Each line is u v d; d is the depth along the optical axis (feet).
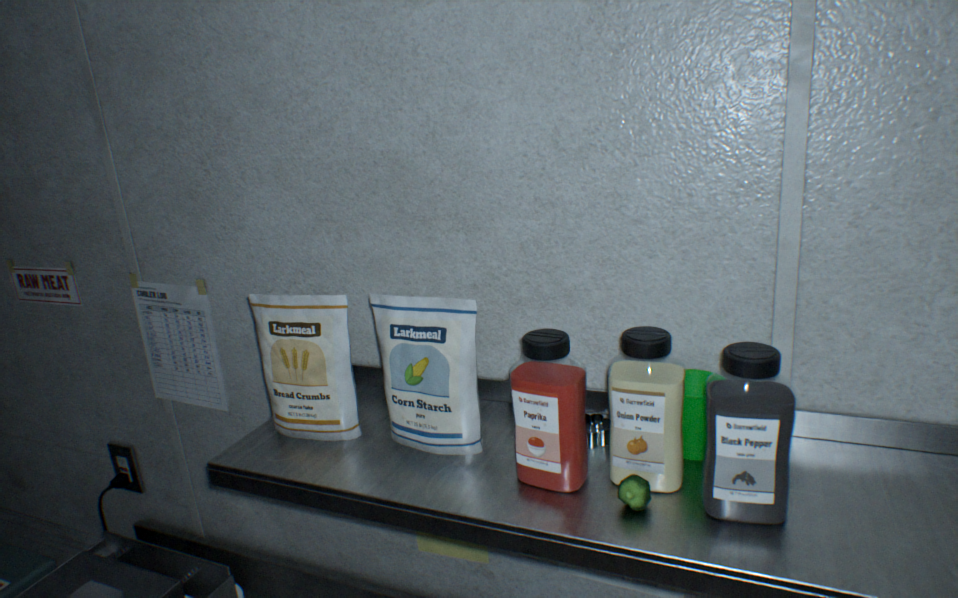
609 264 2.971
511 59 2.867
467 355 2.792
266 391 4.164
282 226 3.692
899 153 2.383
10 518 6.171
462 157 3.108
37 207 4.554
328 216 3.538
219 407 4.389
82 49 3.898
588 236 2.972
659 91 2.657
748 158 2.597
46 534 5.973
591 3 2.660
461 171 3.132
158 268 4.230
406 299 2.882
